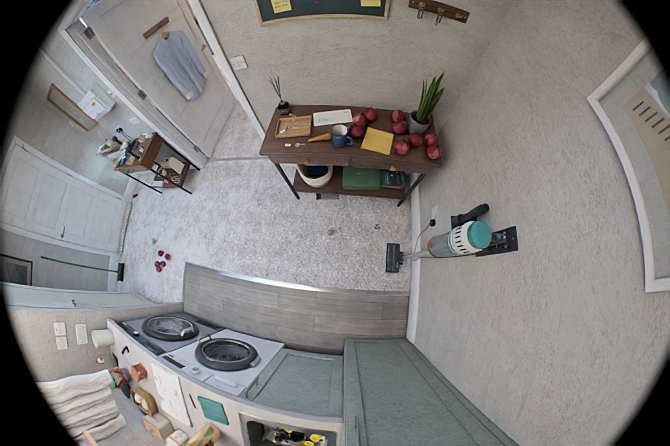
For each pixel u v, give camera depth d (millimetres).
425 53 611
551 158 324
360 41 604
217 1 321
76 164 663
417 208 1514
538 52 246
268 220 1628
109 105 528
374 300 1448
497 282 544
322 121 959
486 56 506
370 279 1499
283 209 1657
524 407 211
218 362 728
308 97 961
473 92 677
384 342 1278
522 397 240
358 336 1363
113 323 507
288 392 675
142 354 479
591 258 191
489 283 589
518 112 427
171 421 360
